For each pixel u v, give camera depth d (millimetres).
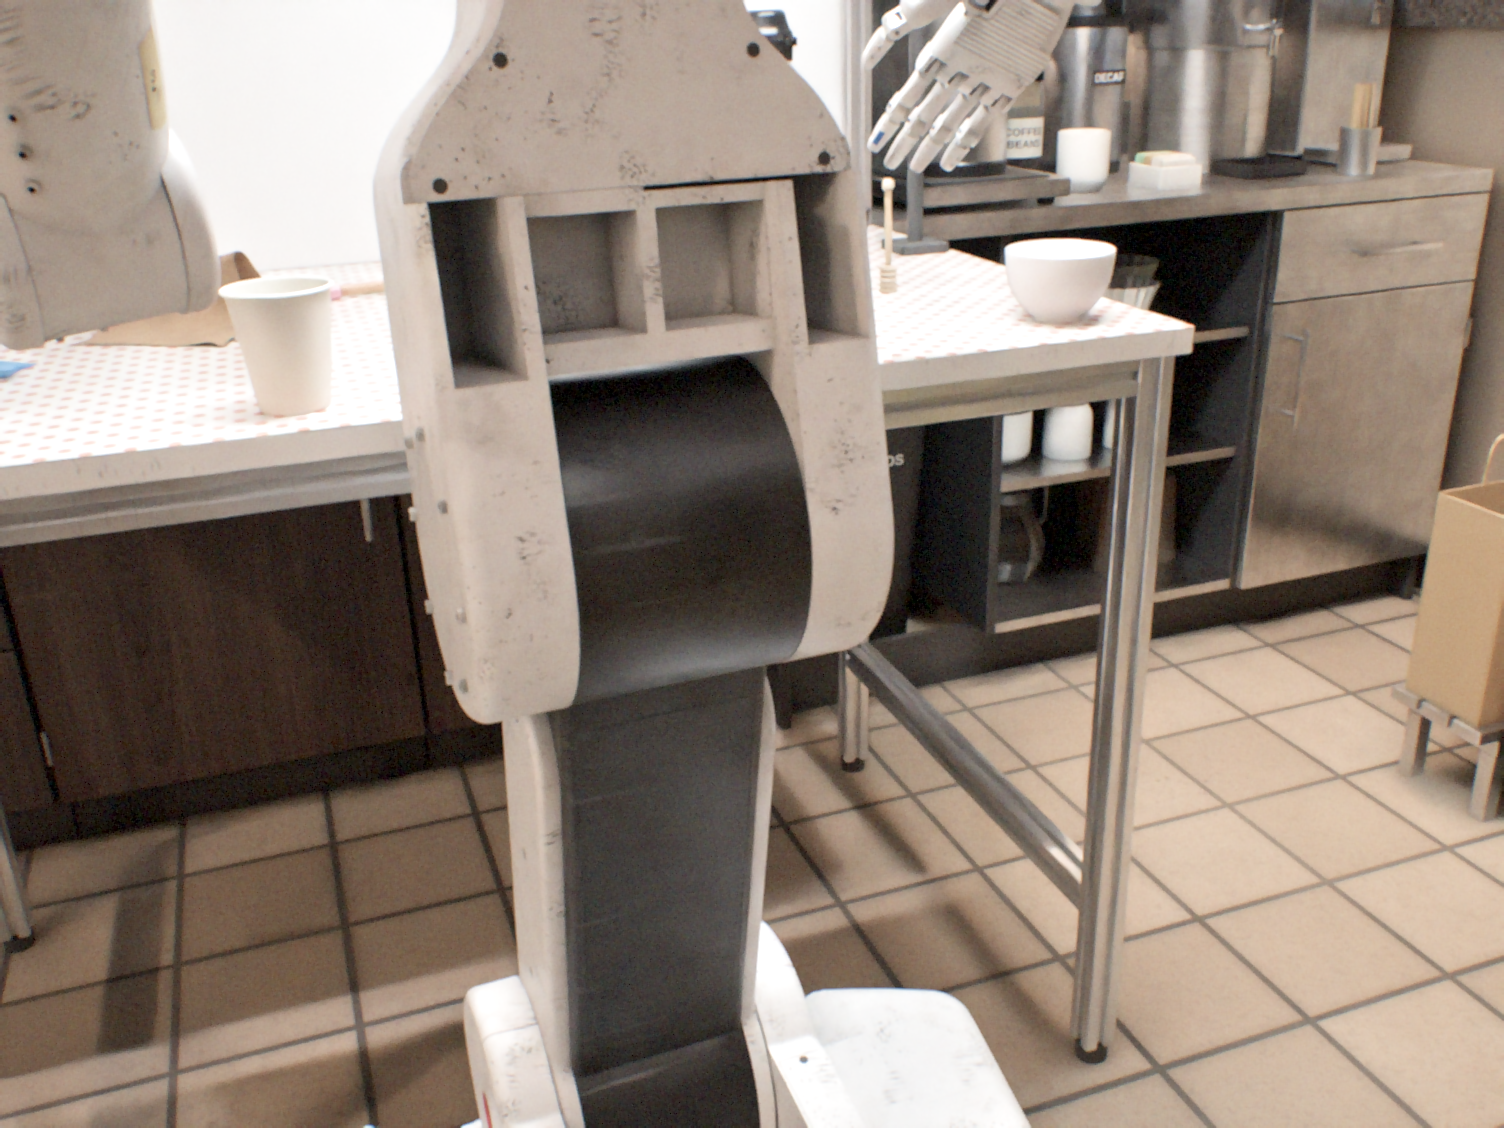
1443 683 1906
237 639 1877
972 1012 1585
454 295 654
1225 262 2317
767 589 610
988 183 1996
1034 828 1544
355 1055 1547
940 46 986
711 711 690
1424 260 2317
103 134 539
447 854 1914
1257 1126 1413
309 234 1599
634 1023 802
